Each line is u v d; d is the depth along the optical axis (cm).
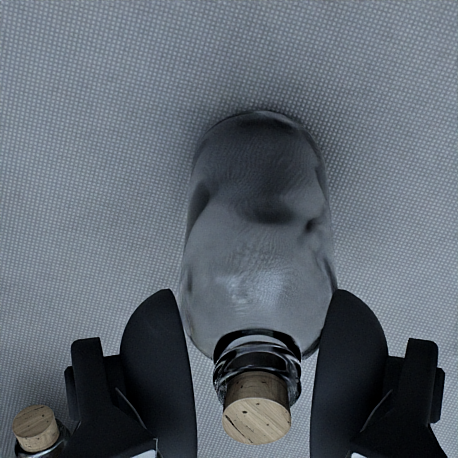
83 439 17.5
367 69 26.3
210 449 36.2
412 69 26.3
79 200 29.4
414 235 29.8
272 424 20.2
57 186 29.1
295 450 36.1
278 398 20.0
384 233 29.8
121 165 28.5
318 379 19.1
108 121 27.6
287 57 26.2
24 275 31.3
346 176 28.5
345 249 30.2
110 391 20.1
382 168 28.3
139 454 17.5
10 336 33.0
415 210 29.2
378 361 19.8
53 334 32.9
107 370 20.3
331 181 28.6
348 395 19.2
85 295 31.7
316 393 19.0
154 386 19.3
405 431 17.6
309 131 27.6
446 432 35.2
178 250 30.4
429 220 29.4
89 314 32.2
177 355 19.3
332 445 19.4
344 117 27.3
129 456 17.4
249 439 20.6
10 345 33.3
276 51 26.1
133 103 27.2
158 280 31.2
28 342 33.1
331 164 28.3
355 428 19.4
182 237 30.1
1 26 25.9
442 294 31.2
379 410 19.6
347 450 19.7
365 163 28.2
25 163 28.6
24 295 31.8
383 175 28.4
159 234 30.1
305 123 27.5
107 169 28.6
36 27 25.9
